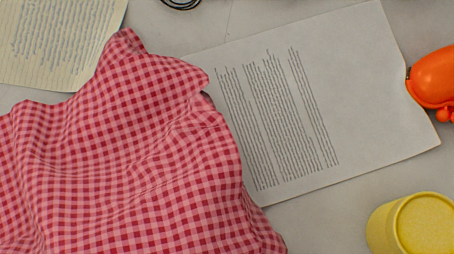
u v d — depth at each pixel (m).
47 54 0.798
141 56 0.720
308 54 0.817
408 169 0.790
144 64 0.717
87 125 0.711
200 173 0.622
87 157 0.704
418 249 0.663
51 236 0.600
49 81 0.790
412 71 0.789
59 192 0.644
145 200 0.620
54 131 0.737
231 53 0.812
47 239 0.601
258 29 0.823
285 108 0.799
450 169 0.793
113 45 0.758
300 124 0.795
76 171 0.685
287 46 0.818
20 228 0.706
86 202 0.638
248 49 0.815
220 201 0.616
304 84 0.808
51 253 0.594
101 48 0.781
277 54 0.815
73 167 0.693
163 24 0.817
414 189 0.785
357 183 0.782
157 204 0.616
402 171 0.789
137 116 0.712
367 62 0.820
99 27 0.808
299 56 0.816
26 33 0.803
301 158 0.785
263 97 0.801
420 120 0.794
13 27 0.804
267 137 0.789
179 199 0.612
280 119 0.795
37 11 0.810
